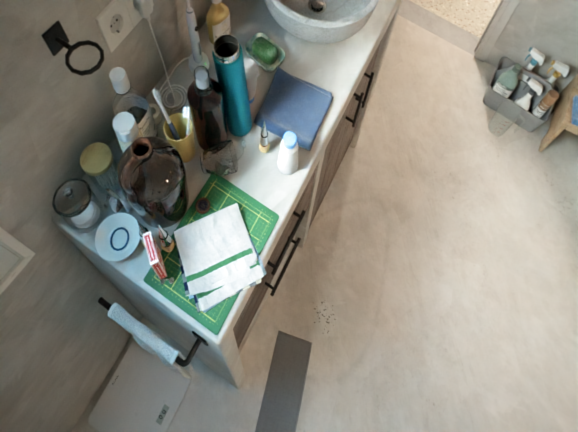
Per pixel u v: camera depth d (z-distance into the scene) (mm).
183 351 1722
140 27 1024
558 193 2189
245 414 1650
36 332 1137
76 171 1019
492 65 2509
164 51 1153
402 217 2055
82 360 1432
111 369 1674
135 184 867
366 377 1744
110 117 1054
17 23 744
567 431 1739
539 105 2228
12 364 1110
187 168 1082
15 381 1153
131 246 975
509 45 2372
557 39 2225
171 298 944
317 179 1459
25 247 946
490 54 2468
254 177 1088
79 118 957
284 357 1744
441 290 1923
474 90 2422
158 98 947
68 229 991
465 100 2386
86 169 950
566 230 2105
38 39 787
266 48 1216
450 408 1726
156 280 957
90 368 1511
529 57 2360
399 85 2390
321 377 1728
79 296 1253
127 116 933
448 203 2109
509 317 1901
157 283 954
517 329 1882
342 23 1140
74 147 980
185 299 945
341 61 1274
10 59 757
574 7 2097
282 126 1136
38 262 1028
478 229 2065
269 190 1077
